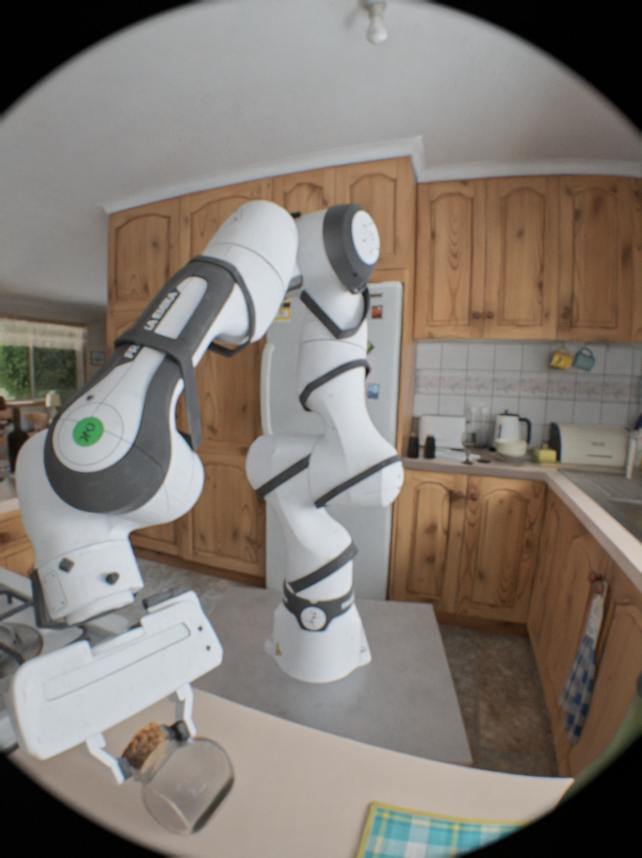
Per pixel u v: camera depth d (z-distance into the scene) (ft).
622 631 2.646
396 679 1.960
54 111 4.409
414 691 1.870
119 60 3.646
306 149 5.857
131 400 0.929
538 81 3.814
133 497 0.906
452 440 7.155
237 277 1.242
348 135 5.442
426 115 4.848
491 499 5.841
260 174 6.442
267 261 1.415
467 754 1.479
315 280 1.771
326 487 1.830
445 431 7.180
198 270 1.185
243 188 6.616
